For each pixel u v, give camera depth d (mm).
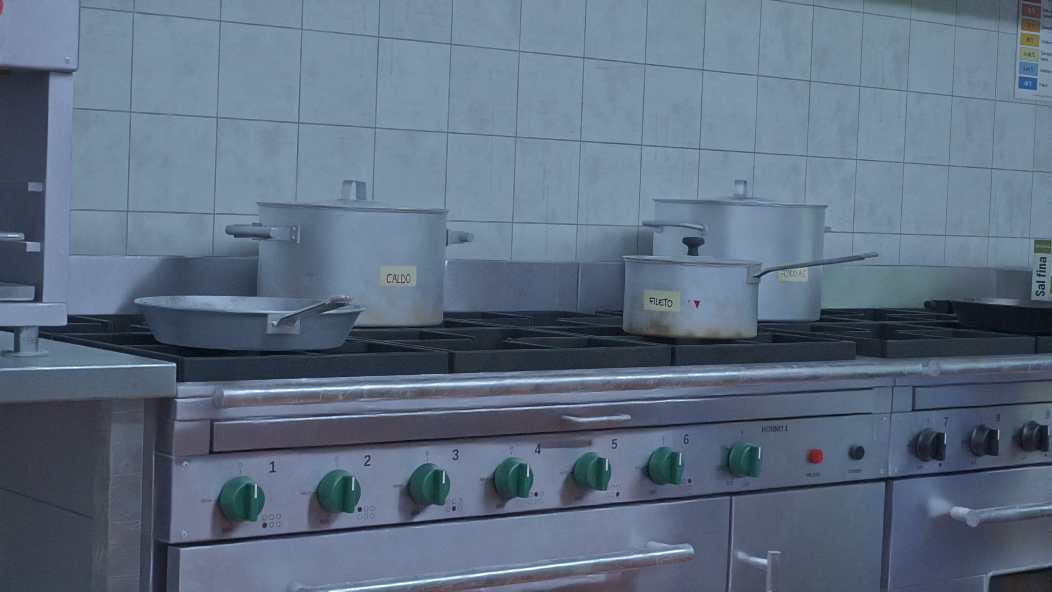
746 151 3763
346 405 2246
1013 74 4283
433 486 2311
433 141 3283
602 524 2519
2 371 1973
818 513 2785
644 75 3580
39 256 2094
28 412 2391
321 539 2241
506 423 2400
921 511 2934
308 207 2769
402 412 2304
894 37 4020
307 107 3119
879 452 2862
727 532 2668
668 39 3613
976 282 4140
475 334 2830
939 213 4150
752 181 3779
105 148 2897
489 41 3345
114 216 2913
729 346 2710
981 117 4221
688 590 2627
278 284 2806
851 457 2823
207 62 2997
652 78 3594
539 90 3423
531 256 3436
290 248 2789
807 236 3322
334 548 2253
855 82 3952
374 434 2274
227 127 3027
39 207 2094
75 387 2026
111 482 2098
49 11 2057
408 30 3235
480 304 3286
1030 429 3076
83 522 2277
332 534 2252
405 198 3254
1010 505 3075
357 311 2364
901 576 2914
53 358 2092
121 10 2899
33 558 2382
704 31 3671
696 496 2658
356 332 2696
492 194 3371
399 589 2239
